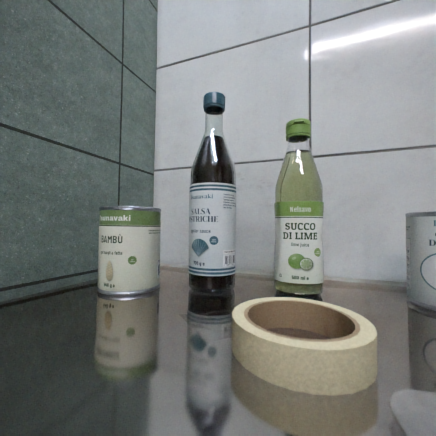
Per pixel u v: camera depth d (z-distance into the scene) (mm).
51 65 354
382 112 410
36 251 334
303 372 134
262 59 492
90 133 415
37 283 336
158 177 577
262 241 480
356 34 429
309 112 456
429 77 388
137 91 526
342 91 434
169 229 561
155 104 586
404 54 402
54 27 359
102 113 439
